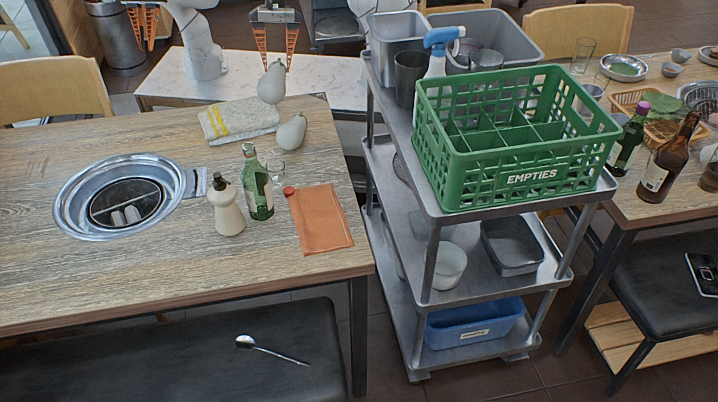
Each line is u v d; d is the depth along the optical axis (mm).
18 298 1095
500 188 1115
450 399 1667
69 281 1126
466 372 1733
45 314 1066
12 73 1574
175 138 1492
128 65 3050
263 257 1173
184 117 1567
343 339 1824
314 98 1640
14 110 1620
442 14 1465
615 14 1857
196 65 2022
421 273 1375
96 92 1638
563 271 1328
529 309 1911
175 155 1437
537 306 1921
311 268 1150
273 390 1237
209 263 1161
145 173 1453
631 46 3351
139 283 1122
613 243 1348
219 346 1323
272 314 1389
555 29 1859
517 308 1550
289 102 1624
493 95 1350
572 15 1849
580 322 1611
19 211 1281
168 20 3307
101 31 2890
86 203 1347
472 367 1746
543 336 1830
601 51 1923
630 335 1681
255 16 1288
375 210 2019
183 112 1586
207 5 1848
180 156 1434
